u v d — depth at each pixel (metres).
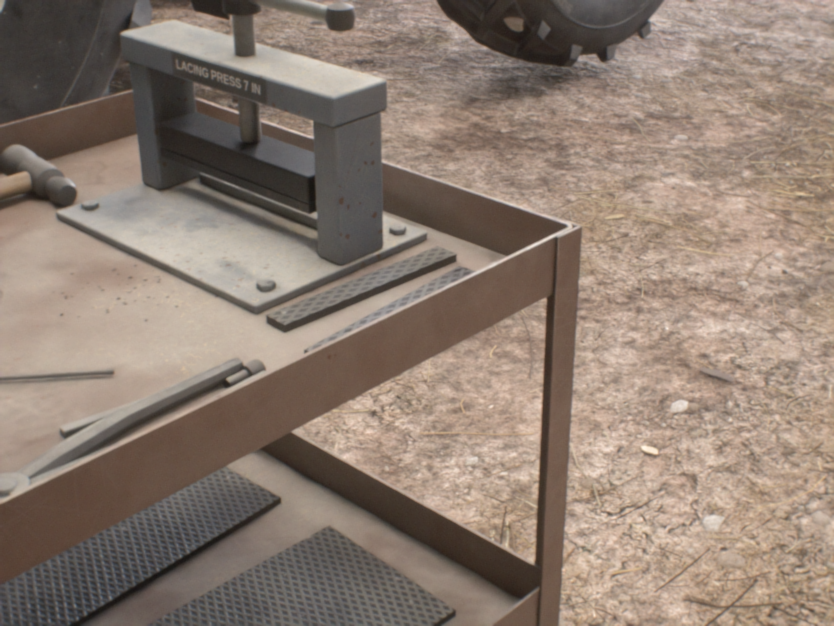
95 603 1.187
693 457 2.258
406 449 2.284
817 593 1.932
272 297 0.979
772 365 2.546
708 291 2.839
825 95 4.078
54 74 2.647
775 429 2.337
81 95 2.716
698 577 1.966
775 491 2.166
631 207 3.263
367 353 0.864
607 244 3.065
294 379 0.818
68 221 1.122
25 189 1.168
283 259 1.040
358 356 0.858
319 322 0.960
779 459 2.251
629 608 1.903
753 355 2.582
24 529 0.697
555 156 3.598
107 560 1.243
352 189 1.008
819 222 3.178
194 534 1.279
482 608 1.189
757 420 2.365
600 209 3.257
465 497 2.154
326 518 1.313
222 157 1.087
